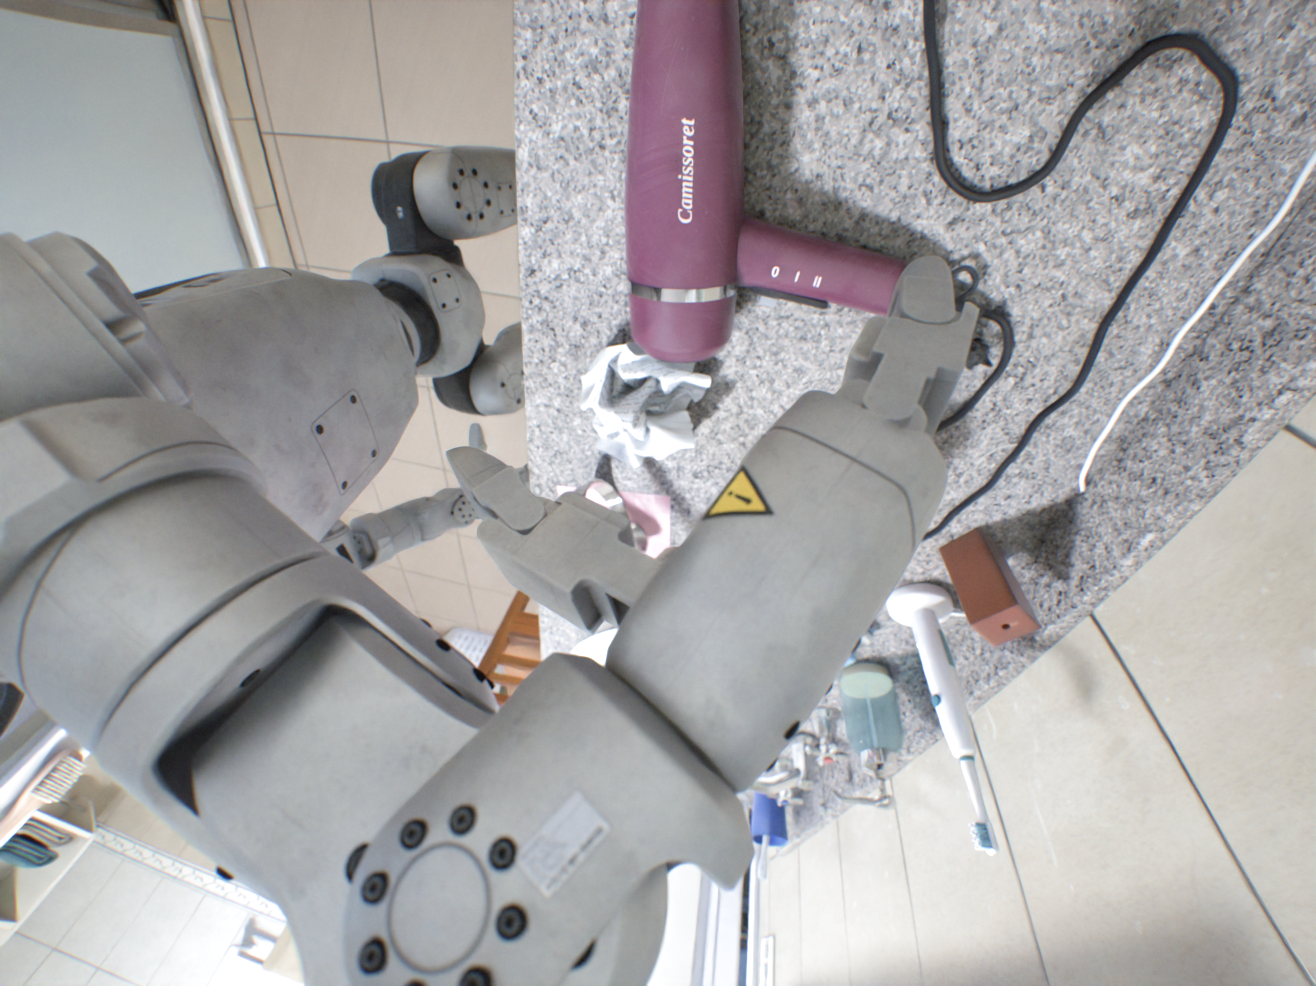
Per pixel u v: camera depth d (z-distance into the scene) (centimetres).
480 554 194.0
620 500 50.2
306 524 32.4
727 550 8.5
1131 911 28.6
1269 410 25.7
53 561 6.9
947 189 28.9
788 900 88.2
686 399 41.8
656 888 7.6
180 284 30.5
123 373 10.1
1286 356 25.0
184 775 9.1
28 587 6.7
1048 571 42.6
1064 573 40.6
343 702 8.2
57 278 9.1
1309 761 21.5
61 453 7.1
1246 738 24.9
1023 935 36.5
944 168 27.7
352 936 6.0
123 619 7.0
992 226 29.7
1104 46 22.7
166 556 7.7
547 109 29.7
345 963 5.9
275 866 6.8
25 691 7.0
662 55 22.2
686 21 21.2
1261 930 21.4
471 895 6.0
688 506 49.7
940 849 50.5
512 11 84.8
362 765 7.8
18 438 6.7
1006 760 44.6
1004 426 38.3
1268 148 23.5
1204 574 29.8
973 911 43.0
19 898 128.7
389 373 40.5
